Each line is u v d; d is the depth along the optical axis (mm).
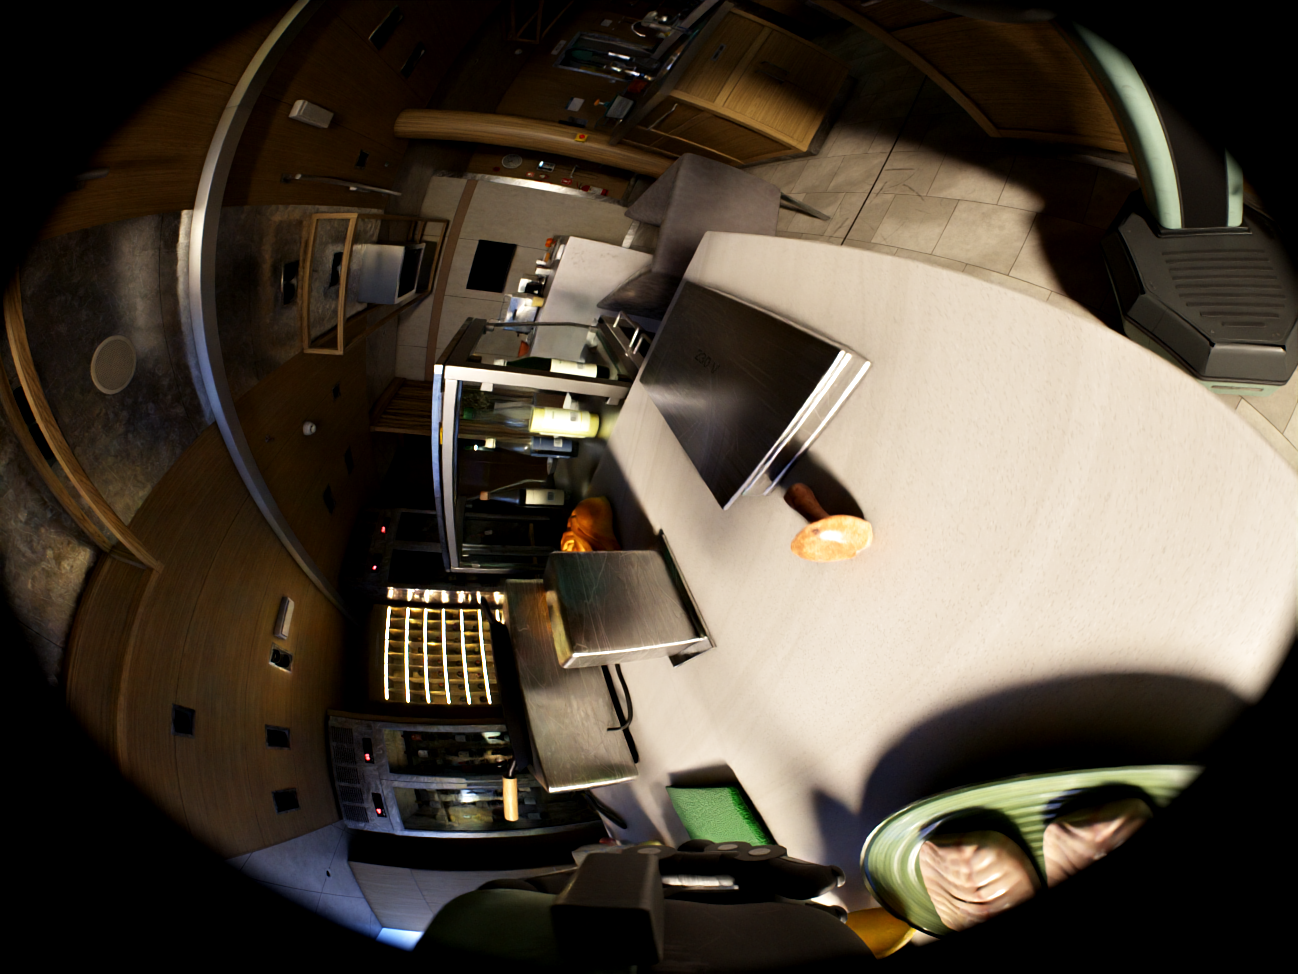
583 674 408
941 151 678
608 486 507
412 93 1010
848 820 84
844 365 160
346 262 1423
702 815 169
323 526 2281
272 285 1106
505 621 537
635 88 1307
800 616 184
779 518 216
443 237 3165
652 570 311
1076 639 58
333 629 2102
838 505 178
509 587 500
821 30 744
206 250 507
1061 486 82
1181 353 200
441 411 475
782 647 189
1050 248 501
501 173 3837
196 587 697
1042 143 316
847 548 150
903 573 136
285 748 689
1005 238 618
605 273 1981
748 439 211
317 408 2083
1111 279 328
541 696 358
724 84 869
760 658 202
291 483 1769
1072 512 77
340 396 2485
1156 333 244
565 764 275
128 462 418
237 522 1128
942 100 528
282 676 1104
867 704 125
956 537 118
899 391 152
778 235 1581
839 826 84
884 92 737
